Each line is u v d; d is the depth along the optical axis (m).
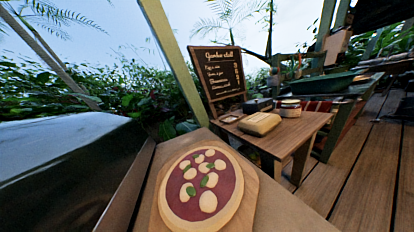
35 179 0.094
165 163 0.297
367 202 0.488
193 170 0.233
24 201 0.083
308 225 0.124
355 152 0.763
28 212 0.082
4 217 0.073
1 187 0.079
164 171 0.263
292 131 0.287
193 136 0.465
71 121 0.204
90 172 0.139
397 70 1.431
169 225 0.142
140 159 0.263
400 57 1.556
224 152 0.275
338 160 0.730
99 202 0.130
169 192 0.193
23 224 0.077
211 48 0.419
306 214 0.134
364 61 1.832
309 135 0.258
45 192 0.095
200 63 0.414
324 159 0.715
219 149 0.293
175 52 0.420
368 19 1.554
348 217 0.454
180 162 0.276
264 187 0.179
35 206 0.086
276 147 0.236
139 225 0.163
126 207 0.159
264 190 0.174
